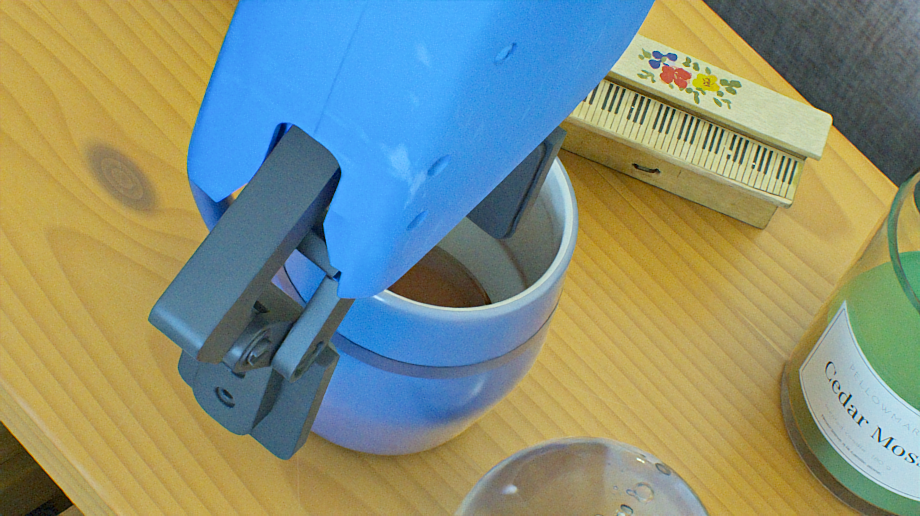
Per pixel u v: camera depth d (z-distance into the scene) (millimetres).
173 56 865
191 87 860
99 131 842
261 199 498
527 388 828
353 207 498
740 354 855
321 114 486
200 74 864
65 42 858
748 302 867
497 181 541
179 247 826
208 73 865
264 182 498
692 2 932
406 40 465
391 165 486
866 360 790
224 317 498
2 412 796
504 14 460
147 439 787
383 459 802
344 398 759
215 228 499
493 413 820
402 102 474
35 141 834
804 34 953
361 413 763
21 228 816
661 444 829
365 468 799
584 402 831
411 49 466
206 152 516
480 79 472
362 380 751
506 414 821
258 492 786
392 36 466
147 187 835
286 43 481
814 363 820
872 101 945
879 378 787
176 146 846
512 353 754
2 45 851
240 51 492
